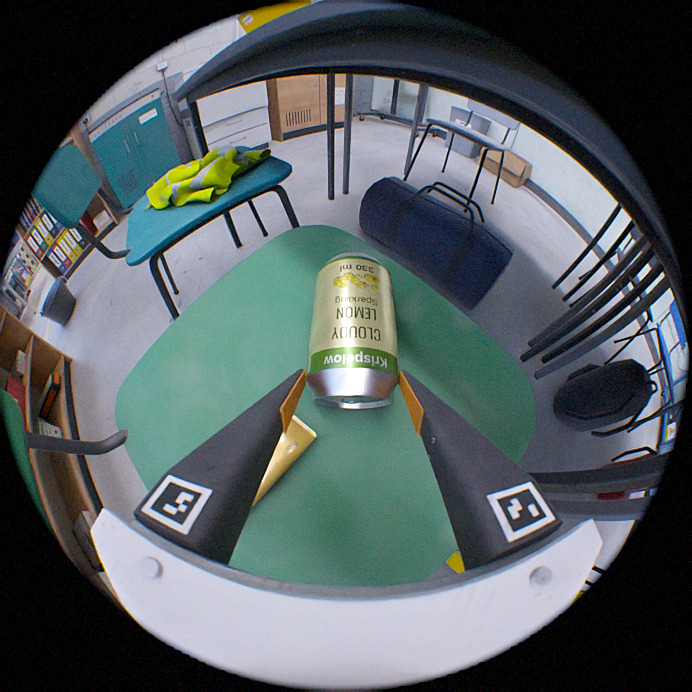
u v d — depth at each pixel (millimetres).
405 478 169
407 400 136
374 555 139
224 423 184
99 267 910
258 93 870
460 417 95
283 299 235
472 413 191
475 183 832
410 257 785
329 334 152
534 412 188
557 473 181
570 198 1069
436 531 147
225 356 209
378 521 154
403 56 53
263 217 961
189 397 191
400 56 54
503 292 817
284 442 165
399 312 231
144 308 759
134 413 178
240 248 875
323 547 143
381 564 135
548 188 1224
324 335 154
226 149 335
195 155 1256
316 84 1054
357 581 127
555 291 855
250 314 228
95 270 903
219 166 306
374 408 194
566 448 545
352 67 345
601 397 369
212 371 203
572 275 936
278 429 104
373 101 1858
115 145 493
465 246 592
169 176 316
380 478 170
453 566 332
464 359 212
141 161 780
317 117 1407
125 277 843
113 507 405
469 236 584
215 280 806
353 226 929
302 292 239
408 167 1124
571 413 489
